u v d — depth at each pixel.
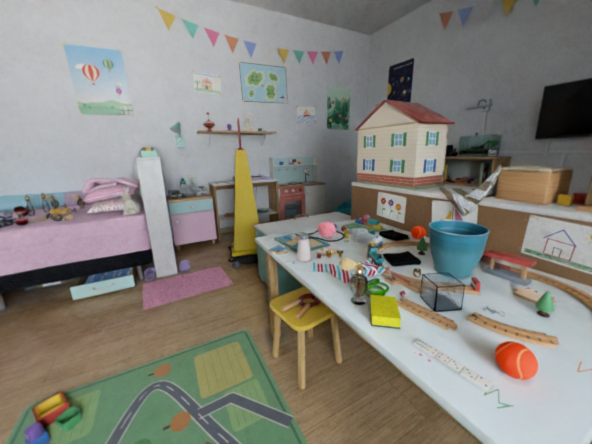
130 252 2.056
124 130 2.672
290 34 3.296
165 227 2.144
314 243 1.234
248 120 3.105
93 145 2.576
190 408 1.052
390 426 0.969
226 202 3.330
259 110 3.299
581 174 2.127
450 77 2.933
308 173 3.795
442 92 3.036
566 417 0.421
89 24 2.389
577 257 0.837
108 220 1.946
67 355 1.357
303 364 1.113
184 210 2.717
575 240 0.836
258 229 1.937
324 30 3.506
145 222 2.099
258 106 3.283
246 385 1.150
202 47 2.859
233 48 2.994
